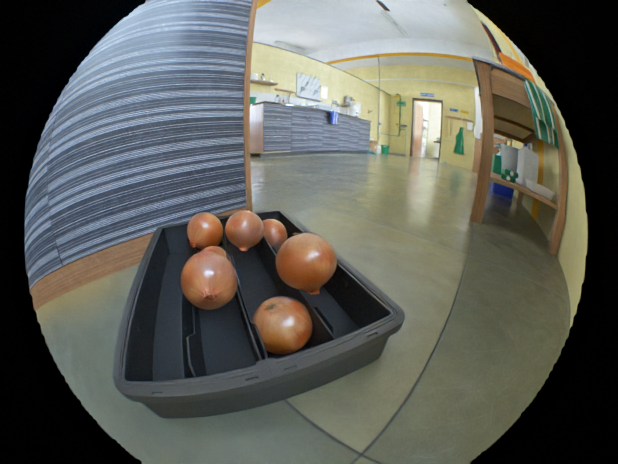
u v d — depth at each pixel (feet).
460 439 0.351
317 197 3.404
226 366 0.783
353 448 0.476
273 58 10.515
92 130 0.866
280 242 1.572
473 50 8.203
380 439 0.496
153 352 0.764
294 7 9.217
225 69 1.476
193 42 1.143
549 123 0.922
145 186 1.375
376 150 19.736
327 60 18.112
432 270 1.531
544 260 1.492
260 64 10.150
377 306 0.857
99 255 1.190
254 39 14.602
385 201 3.337
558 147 0.982
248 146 1.942
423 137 26.578
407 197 3.683
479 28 4.381
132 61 0.845
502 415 0.311
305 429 0.566
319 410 0.644
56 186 0.713
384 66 20.293
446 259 1.679
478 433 0.316
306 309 0.864
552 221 1.924
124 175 1.216
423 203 3.370
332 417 0.613
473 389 0.583
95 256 1.161
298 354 0.616
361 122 15.307
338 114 13.251
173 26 0.904
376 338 0.681
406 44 12.244
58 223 0.803
